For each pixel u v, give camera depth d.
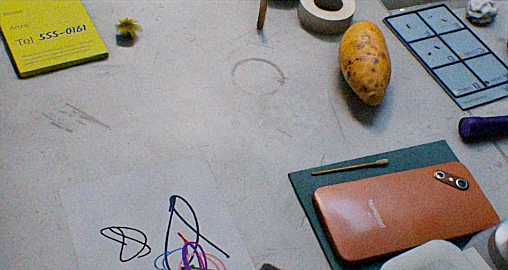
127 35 0.630
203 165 0.540
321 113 0.600
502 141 0.608
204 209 0.510
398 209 0.522
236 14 0.681
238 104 0.593
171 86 0.597
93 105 0.568
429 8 0.731
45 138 0.536
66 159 0.525
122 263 0.469
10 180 0.504
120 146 0.541
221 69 0.621
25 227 0.478
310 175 0.545
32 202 0.493
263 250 0.493
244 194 0.526
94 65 0.601
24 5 0.634
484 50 0.694
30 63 0.582
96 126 0.552
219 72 0.618
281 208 0.521
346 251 0.488
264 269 0.316
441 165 0.560
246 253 0.489
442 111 0.624
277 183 0.538
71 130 0.546
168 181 0.524
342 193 0.525
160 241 0.485
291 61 0.643
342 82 0.633
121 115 0.565
